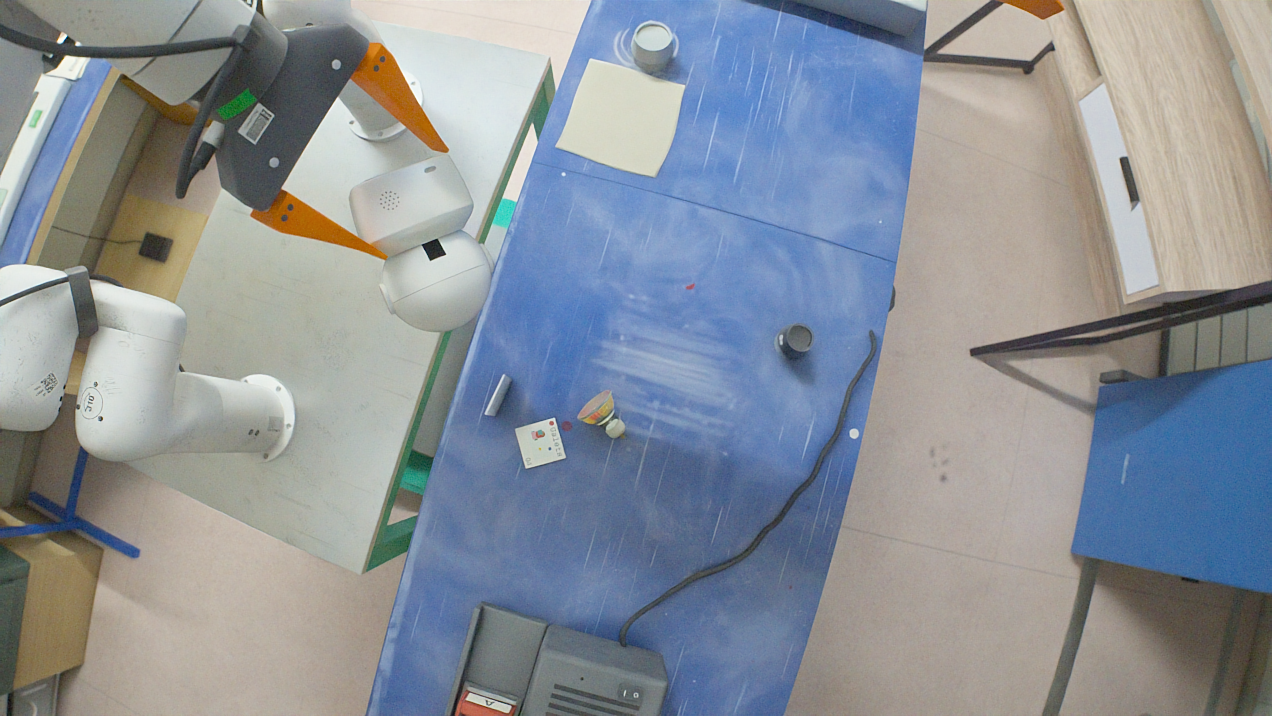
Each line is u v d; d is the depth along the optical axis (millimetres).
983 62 1734
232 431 660
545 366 736
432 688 675
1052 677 1473
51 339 442
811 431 720
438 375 1390
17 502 1540
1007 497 1566
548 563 699
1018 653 1490
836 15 814
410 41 881
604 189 771
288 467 779
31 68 215
